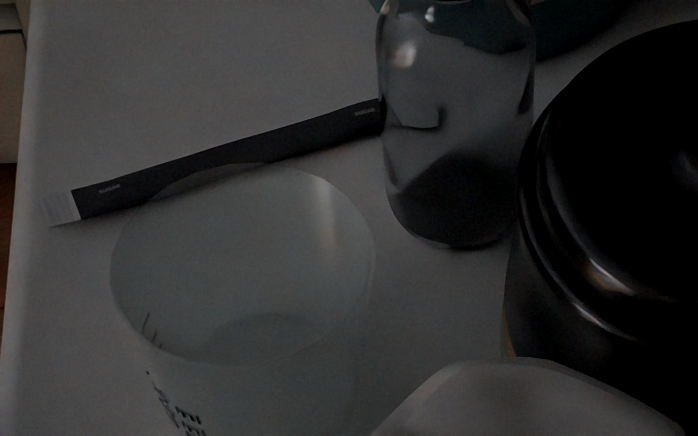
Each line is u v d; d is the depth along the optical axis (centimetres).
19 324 47.6
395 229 49.0
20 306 48.0
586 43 53.3
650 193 39.3
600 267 38.3
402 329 46.8
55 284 48.4
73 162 51.3
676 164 39.5
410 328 46.8
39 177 50.9
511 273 42.7
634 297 37.9
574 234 38.8
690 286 37.6
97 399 45.9
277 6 55.0
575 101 41.1
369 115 51.0
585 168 39.8
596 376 39.8
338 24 54.4
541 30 51.6
